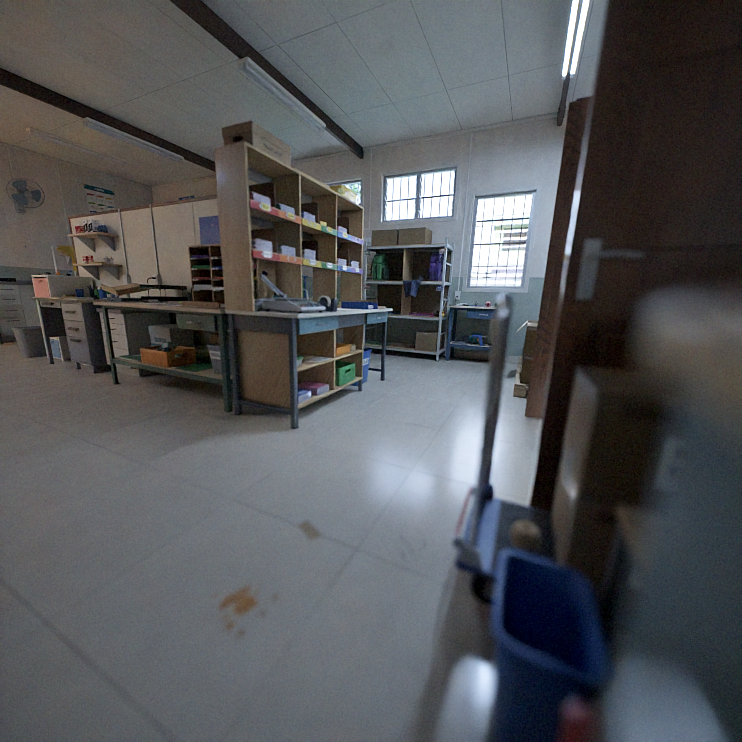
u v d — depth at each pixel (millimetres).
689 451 163
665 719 81
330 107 3814
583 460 746
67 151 5277
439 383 3333
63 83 3511
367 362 3240
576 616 681
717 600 129
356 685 735
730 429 135
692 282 941
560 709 534
